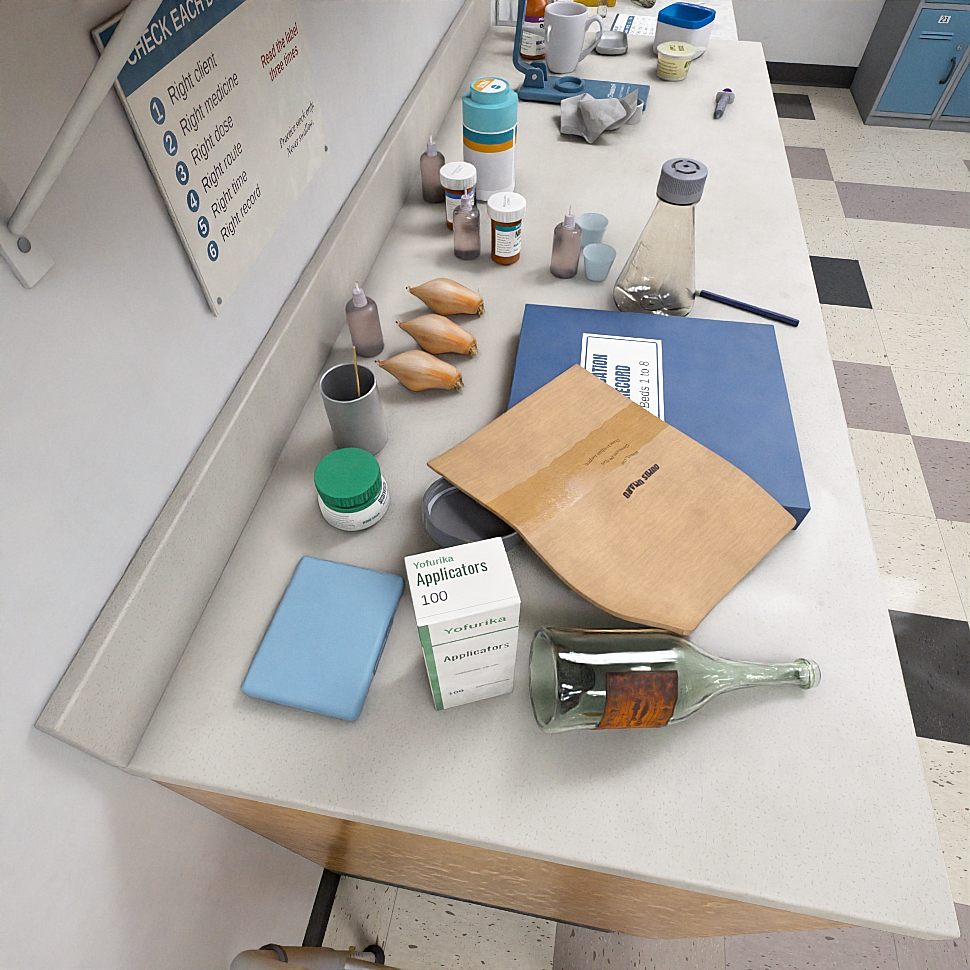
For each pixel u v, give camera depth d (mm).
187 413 528
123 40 246
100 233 407
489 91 866
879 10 3083
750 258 880
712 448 623
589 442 623
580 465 605
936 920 421
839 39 3201
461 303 780
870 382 2008
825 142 2987
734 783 473
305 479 648
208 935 705
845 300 2261
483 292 836
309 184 692
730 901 498
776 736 493
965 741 1347
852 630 546
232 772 479
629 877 462
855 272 2363
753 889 432
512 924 1157
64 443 402
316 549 598
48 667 415
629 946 1136
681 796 467
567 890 660
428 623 375
